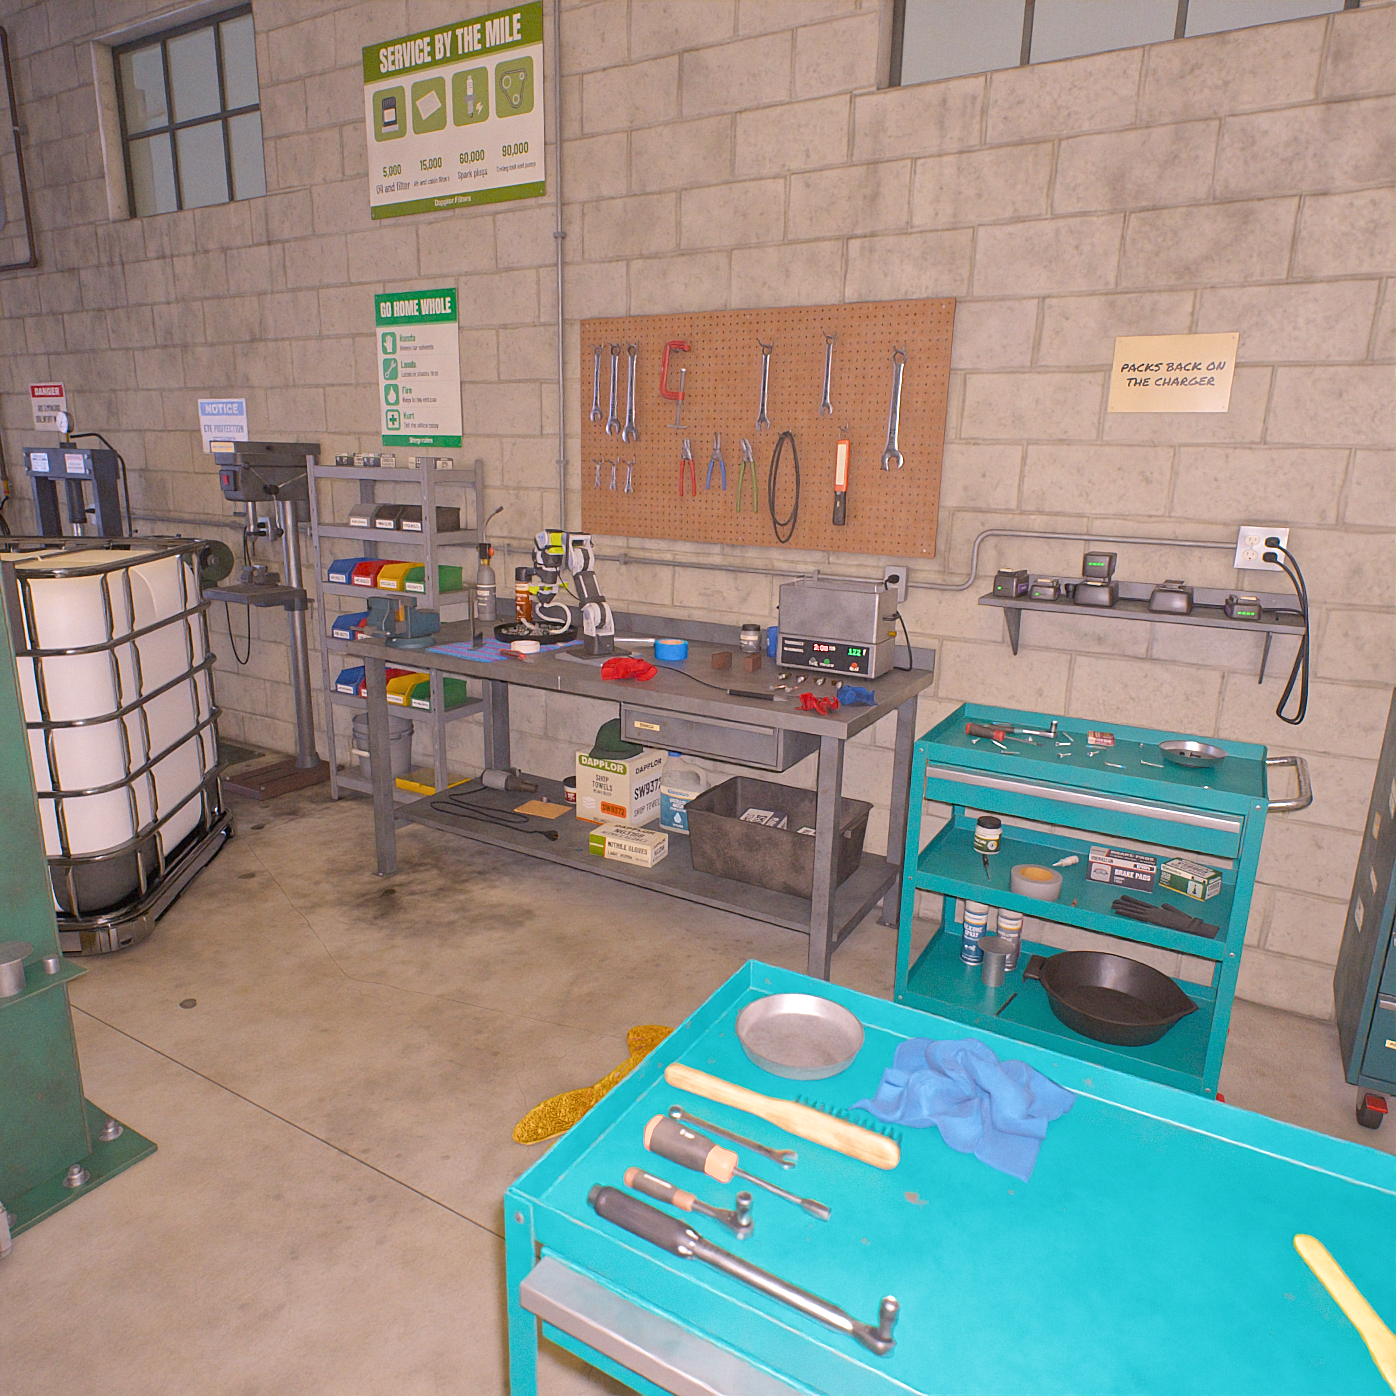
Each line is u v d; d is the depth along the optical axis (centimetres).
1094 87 253.8
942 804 315.7
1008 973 268.1
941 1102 102.5
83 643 273.7
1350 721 253.8
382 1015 263.7
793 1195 89.4
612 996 275.9
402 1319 171.4
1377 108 226.1
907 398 292.5
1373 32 223.7
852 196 290.9
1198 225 248.5
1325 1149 95.2
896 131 280.9
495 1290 177.8
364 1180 203.9
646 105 318.4
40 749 274.8
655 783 347.9
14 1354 162.8
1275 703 261.7
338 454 393.5
